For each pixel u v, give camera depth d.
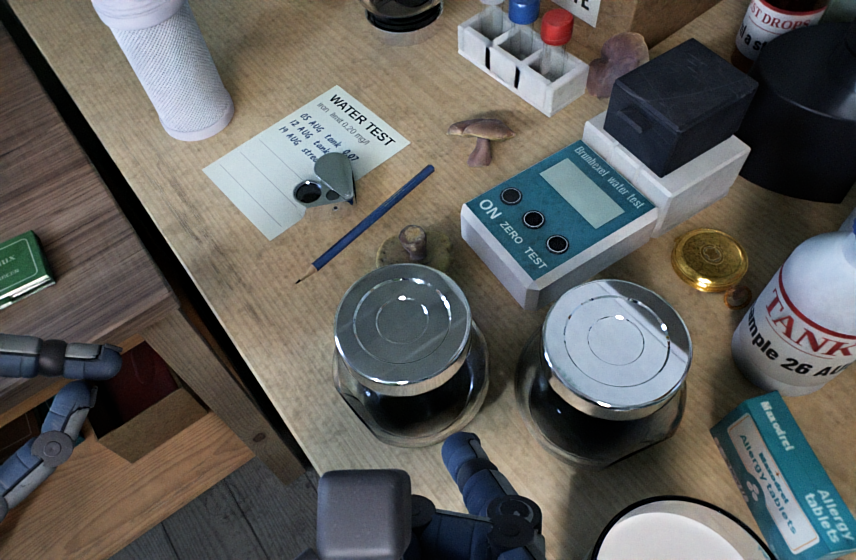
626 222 0.438
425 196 0.517
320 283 0.481
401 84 0.588
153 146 0.572
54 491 1.100
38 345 0.299
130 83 0.619
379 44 0.619
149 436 1.088
